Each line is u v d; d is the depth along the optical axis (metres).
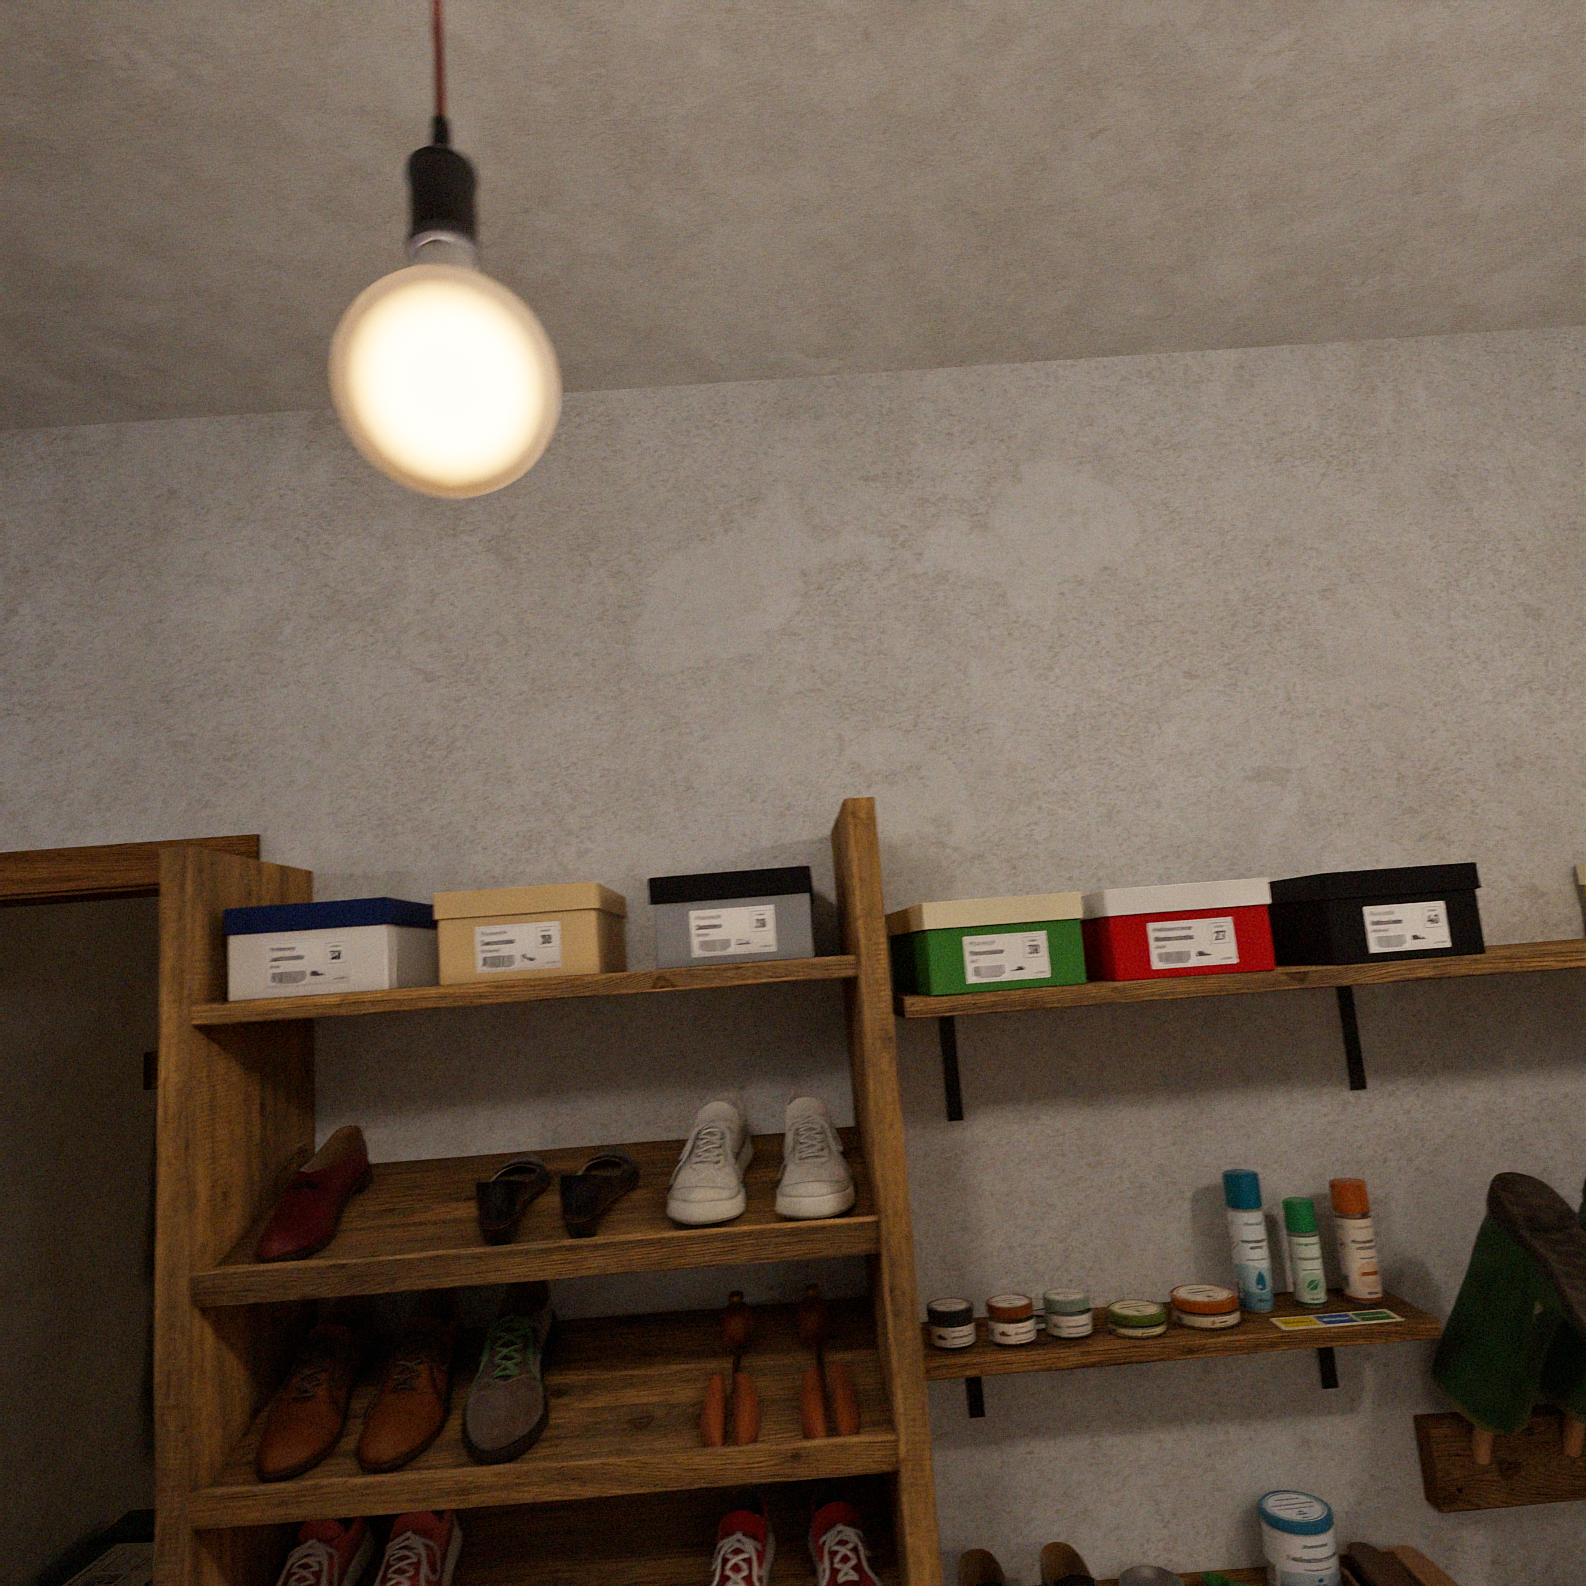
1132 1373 1.637
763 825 1.755
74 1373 2.808
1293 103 1.330
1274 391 1.869
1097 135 1.358
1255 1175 1.599
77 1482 2.790
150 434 1.846
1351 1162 1.683
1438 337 1.886
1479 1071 1.705
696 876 1.411
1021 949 1.403
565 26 1.146
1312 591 1.817
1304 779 1.771
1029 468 1.846
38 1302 2.695
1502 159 1.457
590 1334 1.575
